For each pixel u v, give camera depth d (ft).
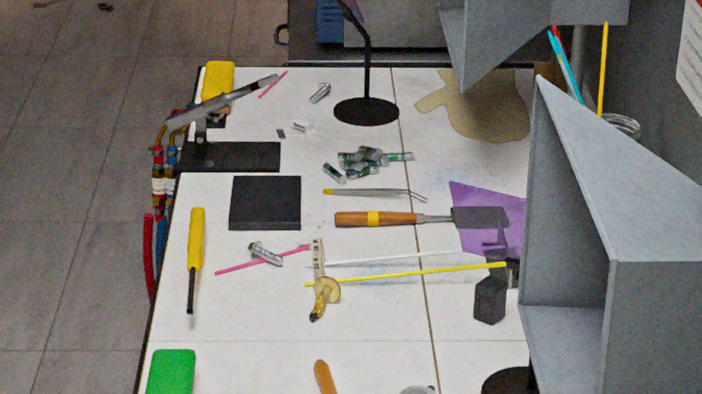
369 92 7.245
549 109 3.806
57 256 11.094
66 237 11.390
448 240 6.024
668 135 5.934
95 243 11.303
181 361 4.879
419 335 5.314
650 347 3.264
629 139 3.898
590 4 6.235
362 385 5.000
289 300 5.538
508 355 5.196
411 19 8.056
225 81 7.323
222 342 5.247
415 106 7.391
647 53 6.302
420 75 7.823
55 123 13.532
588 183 3.396
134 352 9.833
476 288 5.362
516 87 7.678
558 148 4.075
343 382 5.016
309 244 5.968
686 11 5.636
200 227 5.843
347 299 5.552
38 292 10.574
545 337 4.172
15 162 12.699
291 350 5.204
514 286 5.655
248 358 5.150
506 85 7.671
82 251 11.176
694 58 5.518
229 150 6.787
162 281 5.661
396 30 8.084
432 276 5.733
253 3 16.997
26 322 10.177
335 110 7.265
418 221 6.135
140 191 12.191
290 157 6.785
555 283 4.258
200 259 5.729
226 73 7.430
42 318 10.231
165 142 13.160
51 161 12.731
